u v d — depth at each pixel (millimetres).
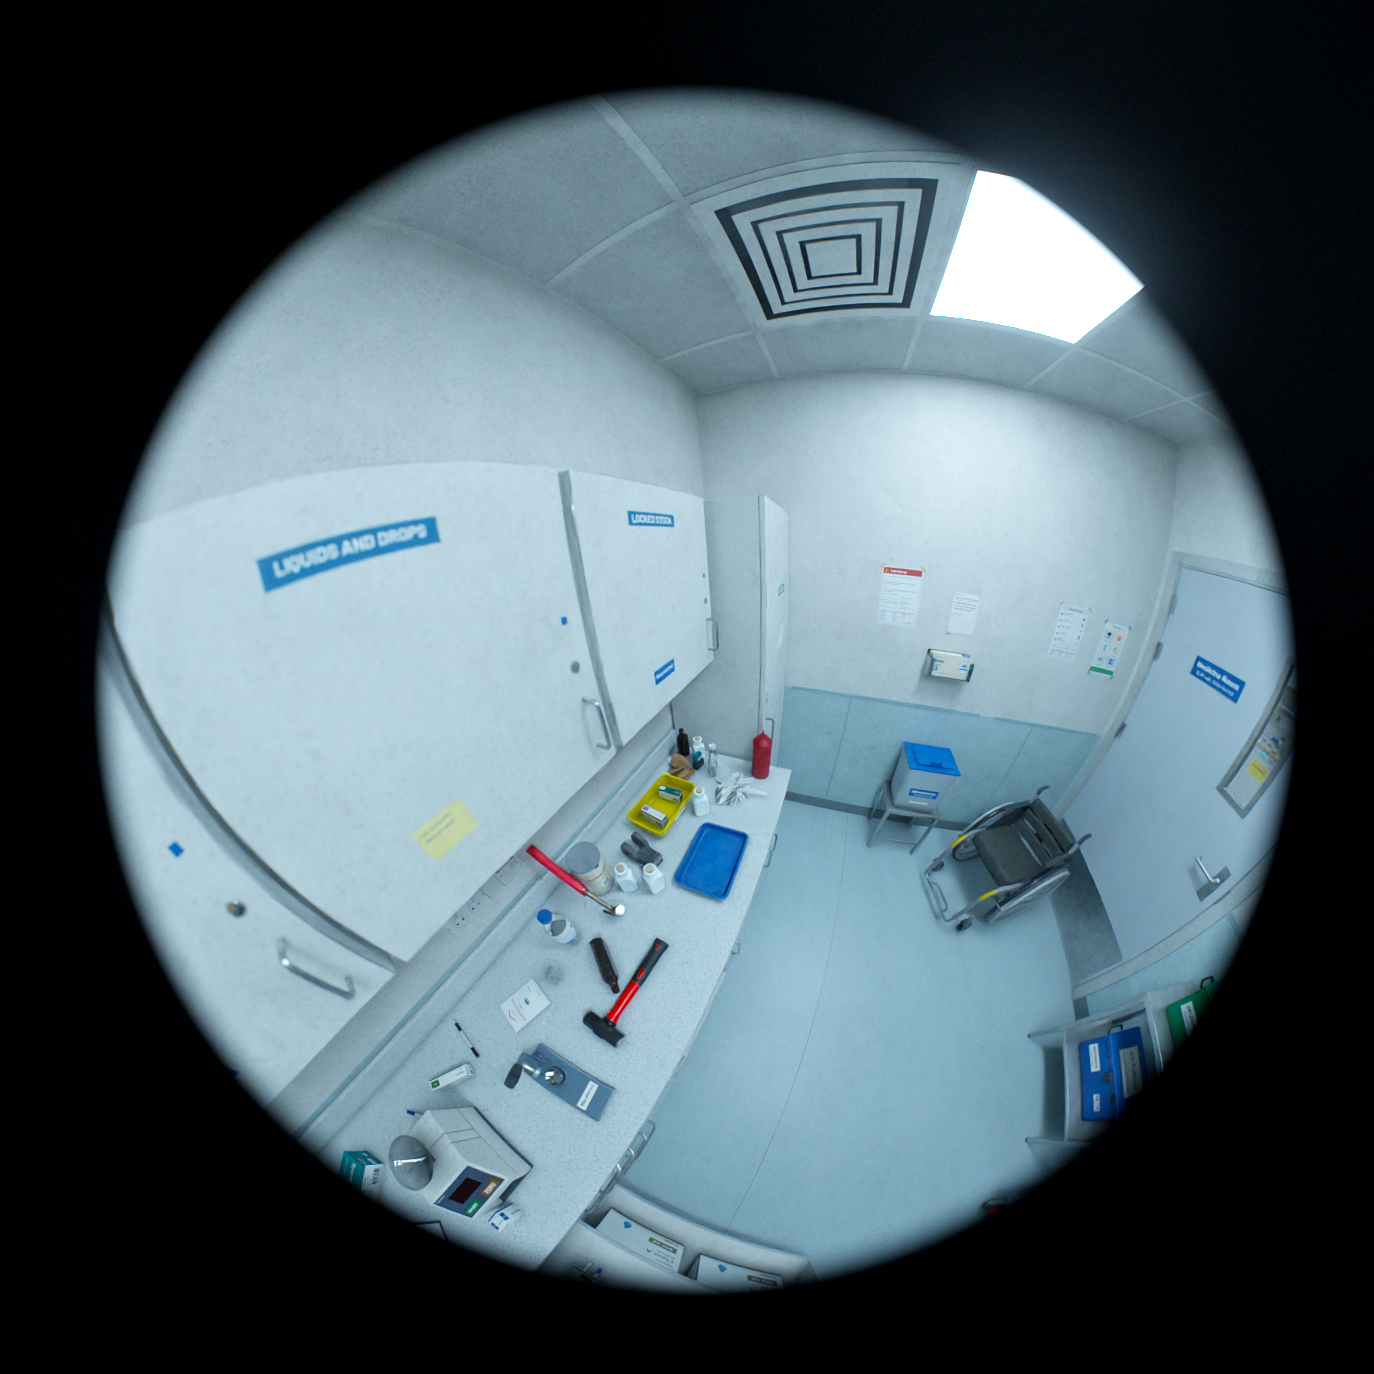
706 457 1244
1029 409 433
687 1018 434
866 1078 475
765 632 990
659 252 246
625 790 1071
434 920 242
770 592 977
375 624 192
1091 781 764
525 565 354
